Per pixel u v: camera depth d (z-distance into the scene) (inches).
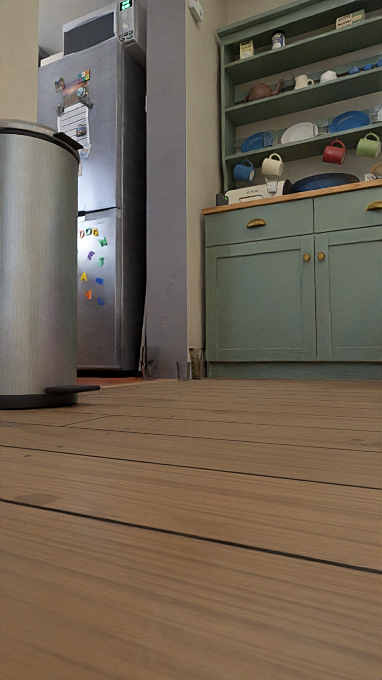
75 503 11.42
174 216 84.11
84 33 96.66
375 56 90.28
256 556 8.31
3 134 33.65
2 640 5.87
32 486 12.97
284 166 98.86
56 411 31.59
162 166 85.83
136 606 6.65
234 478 13.72
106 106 89.38
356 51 93.23
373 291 73.16
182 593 7.02
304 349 77.34
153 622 6.25
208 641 5.82
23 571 7.77
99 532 9.50
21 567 7.92
